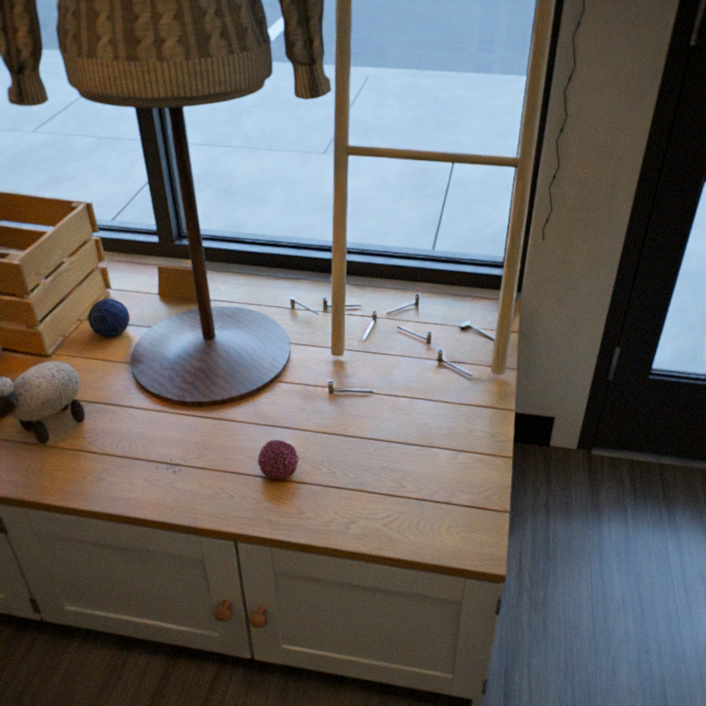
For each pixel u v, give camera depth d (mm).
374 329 1764
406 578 1284
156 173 1884
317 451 1454
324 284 1917
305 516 1329
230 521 1322
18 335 1660
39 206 1789
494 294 1875
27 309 1606
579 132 1591
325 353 1694
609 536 1857
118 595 1498
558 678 1572
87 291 1804
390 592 1324
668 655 1610
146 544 1371
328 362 1669
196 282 1567
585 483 1993
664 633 1651
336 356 1660
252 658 1612
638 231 1693
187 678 1578
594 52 1495
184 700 1541
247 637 1487
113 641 1645
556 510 1922
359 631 1411
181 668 1595
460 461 1431
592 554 1815
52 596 1537
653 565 1790
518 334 1746
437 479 1395
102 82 1236
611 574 1771
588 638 1643
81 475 1410
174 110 1353
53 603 1552
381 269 1918
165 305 1848
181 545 1352
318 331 1759
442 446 1462
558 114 1578
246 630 1473
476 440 1474
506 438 1478
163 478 1402
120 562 1430
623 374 1924
